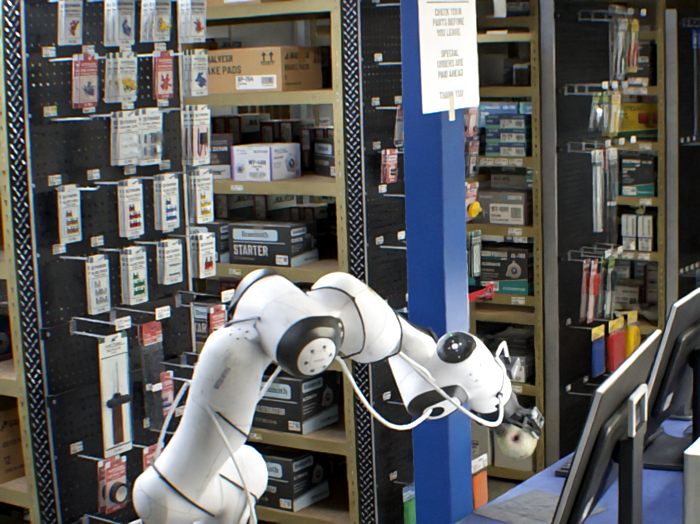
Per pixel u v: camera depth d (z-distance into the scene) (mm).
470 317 7977
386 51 4647
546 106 5839
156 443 3797
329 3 4514
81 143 3422
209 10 4764
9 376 3481
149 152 3522
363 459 4825
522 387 6187
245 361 2090
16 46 3198
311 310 2109
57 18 3291
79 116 3398
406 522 4870
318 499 5195
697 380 3125
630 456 2393
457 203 2706
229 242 4945
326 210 5346
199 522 2285
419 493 2827
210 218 3696
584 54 6053
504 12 7481
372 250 4692
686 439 3317
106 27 3314
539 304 6058
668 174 7203
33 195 3292
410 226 2705
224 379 2090
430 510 2822
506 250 6105
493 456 6402
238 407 2120
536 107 5867
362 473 4840
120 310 3589
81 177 3430
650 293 7879
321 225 5328
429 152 2649
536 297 6058
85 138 3530
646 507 2873
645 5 9188
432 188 2663
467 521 2810
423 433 2791
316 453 5158
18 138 3253
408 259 2723
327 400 5083
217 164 4972
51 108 3306
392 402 4841
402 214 4841
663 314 7387
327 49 5106
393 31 4673
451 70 2635
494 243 6346
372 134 4623
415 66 2625
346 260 4690
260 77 4749
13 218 3328
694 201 7457
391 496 4945
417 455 2809
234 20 5462
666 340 2915
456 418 2781
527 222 6055
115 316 3570
